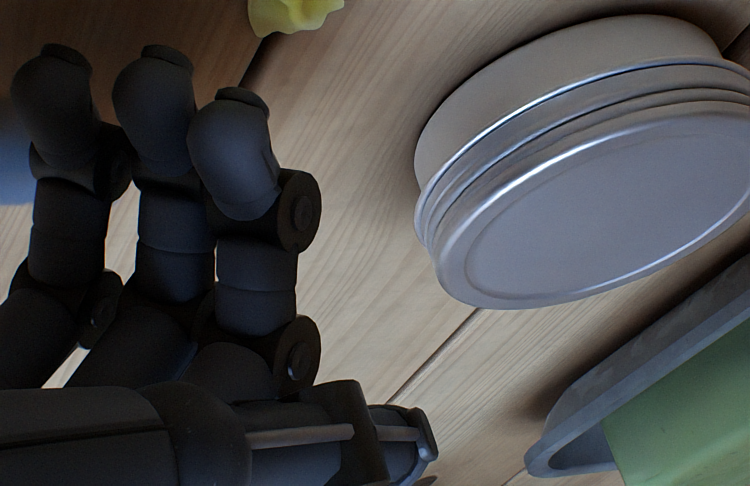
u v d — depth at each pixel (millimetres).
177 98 174
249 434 148
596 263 259
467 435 426
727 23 243
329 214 263
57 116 175
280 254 177
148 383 181
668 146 222
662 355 355
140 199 189
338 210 262
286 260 177
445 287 246
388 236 280
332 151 241
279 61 212
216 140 166
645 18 228
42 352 185
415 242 286
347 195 258
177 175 183
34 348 184
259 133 168
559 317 354
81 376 180
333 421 164
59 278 189
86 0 184
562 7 222
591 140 213
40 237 189
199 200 184
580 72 221
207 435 140
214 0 193
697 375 374
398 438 177
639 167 226
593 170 222
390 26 212
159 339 185
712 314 348
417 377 366
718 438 368
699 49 231
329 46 212
